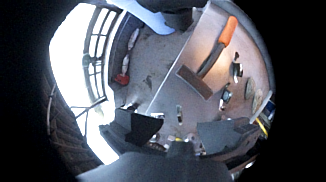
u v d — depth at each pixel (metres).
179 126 0.192
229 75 0.072
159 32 0.624
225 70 0.075
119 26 0.450
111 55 0.787
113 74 1.122
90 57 0.896
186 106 0.153
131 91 1.454
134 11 0.167
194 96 0.134
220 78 0.089
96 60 1.216
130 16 0.381
